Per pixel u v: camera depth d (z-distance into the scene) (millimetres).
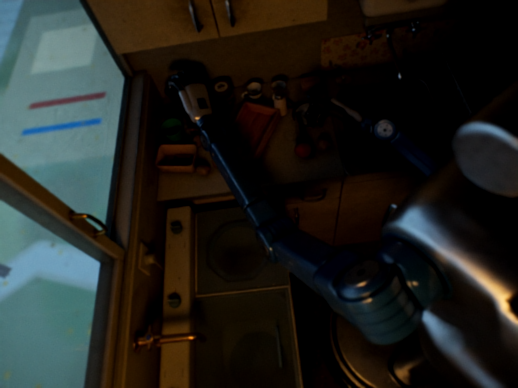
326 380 1796
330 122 1473
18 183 706
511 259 539
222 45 1440
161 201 1403
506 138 430
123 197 1224
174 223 1338
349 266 714
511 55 1521
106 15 998
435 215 599
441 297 637
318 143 1393
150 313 1207
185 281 1245
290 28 1398
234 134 1396
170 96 1503
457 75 1513
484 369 658
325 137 1441
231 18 984
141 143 1352
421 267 616
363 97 1599
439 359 747
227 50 1463
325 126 1466
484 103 1433
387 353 1569
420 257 623
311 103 1353
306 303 1981
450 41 1505
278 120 1496
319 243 884
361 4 1162
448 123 1403
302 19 1055
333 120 1477
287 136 1467
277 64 1543
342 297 646
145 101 1455
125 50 1099
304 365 1840
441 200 605
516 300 646
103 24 1020
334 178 1354
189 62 1499
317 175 1364
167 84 1481
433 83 1511
